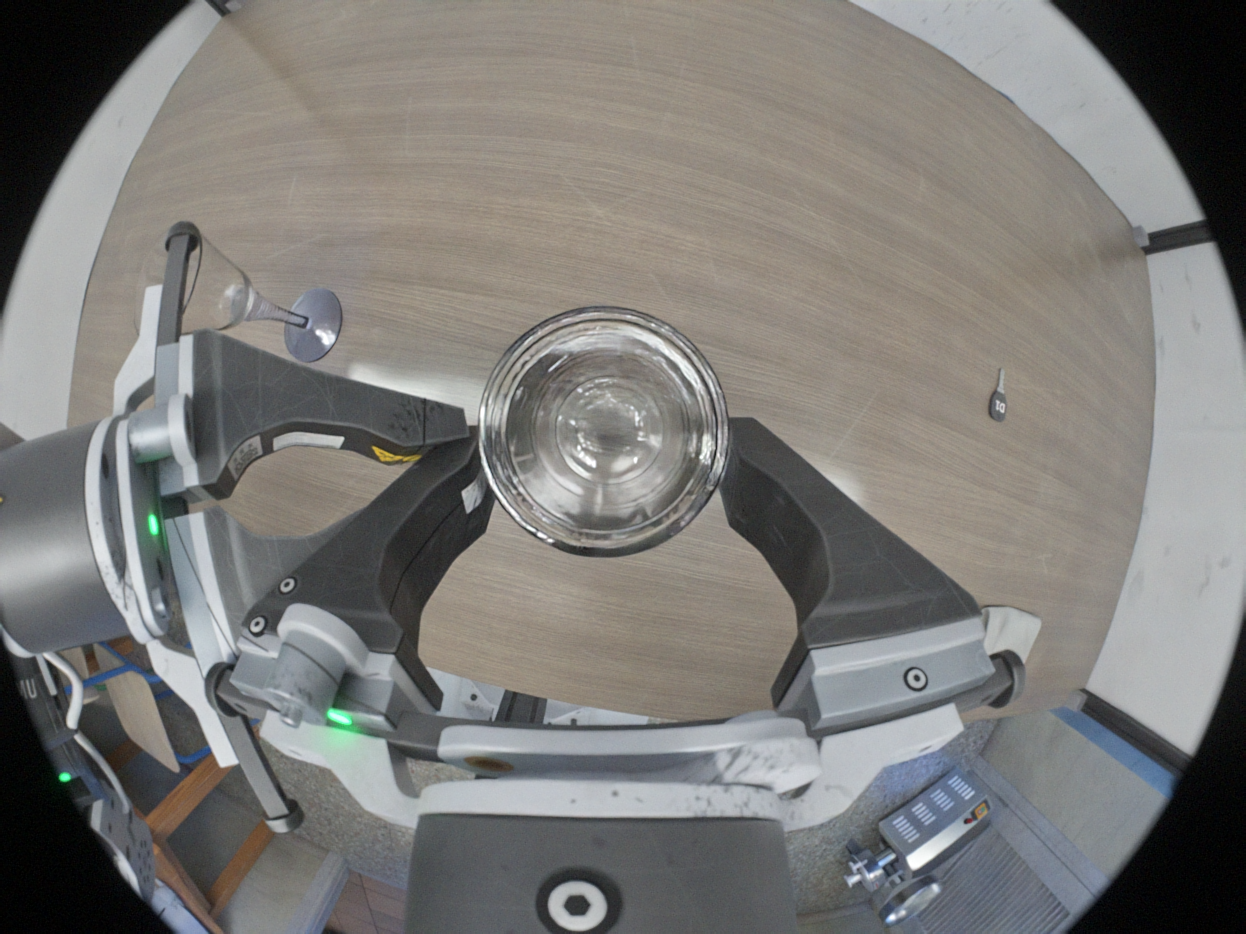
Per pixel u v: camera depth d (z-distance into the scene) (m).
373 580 0.083
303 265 0.309
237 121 0.277
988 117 0.307
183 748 1.114
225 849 0.864
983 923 0.676
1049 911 0.437
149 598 0.056
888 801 1.227
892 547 0.086
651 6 0.288
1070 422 0.354
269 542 0.086
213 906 0.525
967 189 0.320
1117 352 0.348
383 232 0.311
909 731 0.060
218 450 0.080
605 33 0.293
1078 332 0.342
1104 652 0.396
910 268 0.329
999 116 0.306
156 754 0.630
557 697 0.360
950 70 0.298
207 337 0.080
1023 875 0.667
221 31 0.237
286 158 0.292
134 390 0.069
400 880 1.203
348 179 0.301
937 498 0.354
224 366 0.083
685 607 0.355
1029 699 0.397
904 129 0.311
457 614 0.349
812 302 0.331
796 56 0.300
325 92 0.284
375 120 0.295
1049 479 0.360
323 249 0.309
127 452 0.057
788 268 0.327
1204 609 0.205
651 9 0.289
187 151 0.274
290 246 0.306
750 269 0.326
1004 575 0.369
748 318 0.331
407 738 0.064
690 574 0.352
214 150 0.279
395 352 0.323
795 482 0.106
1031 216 0.324
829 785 0.055
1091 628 0.394
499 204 0.313
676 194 0.317
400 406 0.115
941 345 0.338
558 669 0.357
